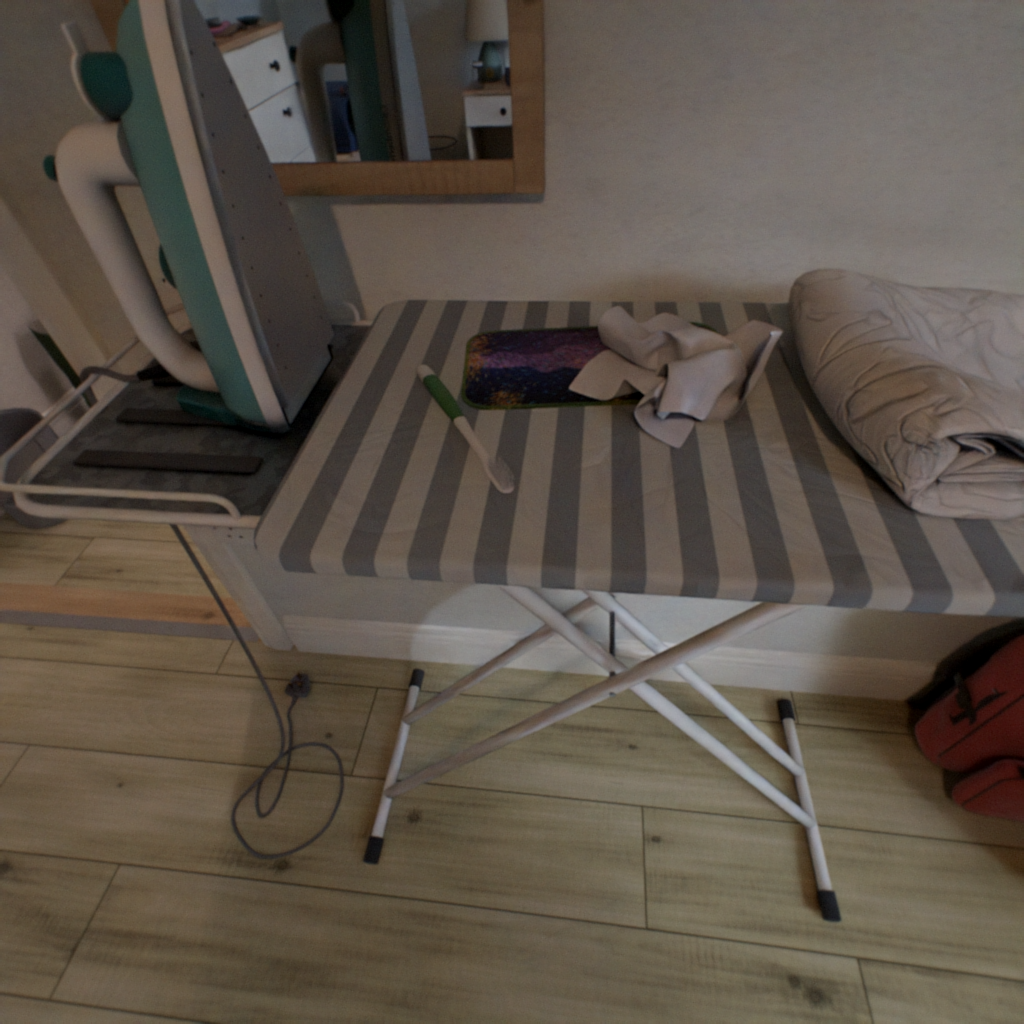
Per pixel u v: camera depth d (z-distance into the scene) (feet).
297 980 3.092
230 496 1.479
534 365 1.761
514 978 3.054
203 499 1.361
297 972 3.115
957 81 1.652
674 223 1.997
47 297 2.436
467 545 1.279
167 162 1.211
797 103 1.724
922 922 3.145
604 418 1.573
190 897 3.379
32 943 3.268
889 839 3.420
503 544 1.277
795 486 1.360
